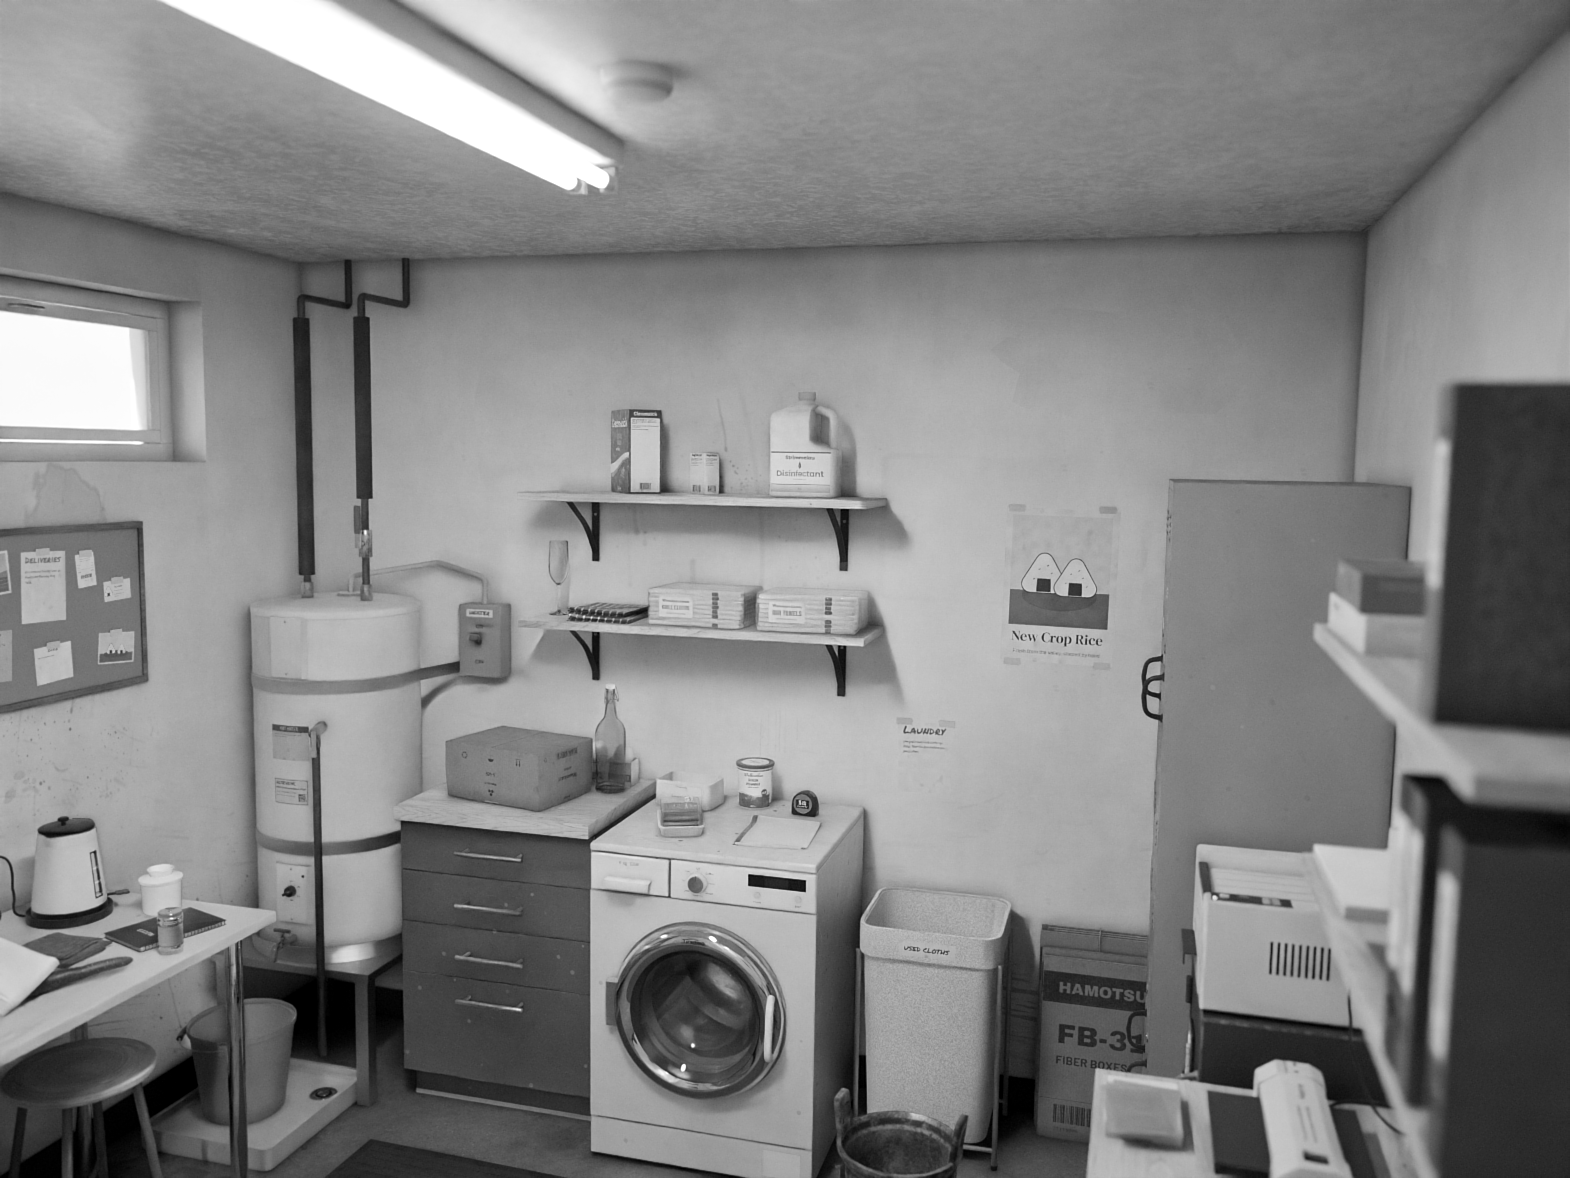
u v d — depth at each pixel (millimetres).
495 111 2006
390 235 3471
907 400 3541
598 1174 3290
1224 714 2672
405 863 3564
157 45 1855
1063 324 3410
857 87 2014
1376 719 2594
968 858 3615
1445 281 2325
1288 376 3273
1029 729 3535
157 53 1893
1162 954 2753
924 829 3641
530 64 1920
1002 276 3441
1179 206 2916
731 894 3188
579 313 3778
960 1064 3326
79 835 2961
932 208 2982
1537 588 1168
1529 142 1838
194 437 3647
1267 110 2110
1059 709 3507
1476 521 1178
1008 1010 3561
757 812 3580
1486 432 1169
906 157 2479
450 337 3898
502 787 3523
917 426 3540
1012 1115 3617
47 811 3159
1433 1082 1098
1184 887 2727
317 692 3570
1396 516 2549
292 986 4122
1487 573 1179
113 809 3364
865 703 3654
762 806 3609
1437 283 2388
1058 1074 3491
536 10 1684
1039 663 3510
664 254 3691
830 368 3591
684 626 3534
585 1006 3454
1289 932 2283
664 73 1920
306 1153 3368
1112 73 1921
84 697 3255
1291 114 2132
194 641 3628
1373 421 2999
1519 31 1709
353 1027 4106
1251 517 2622
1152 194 2789
